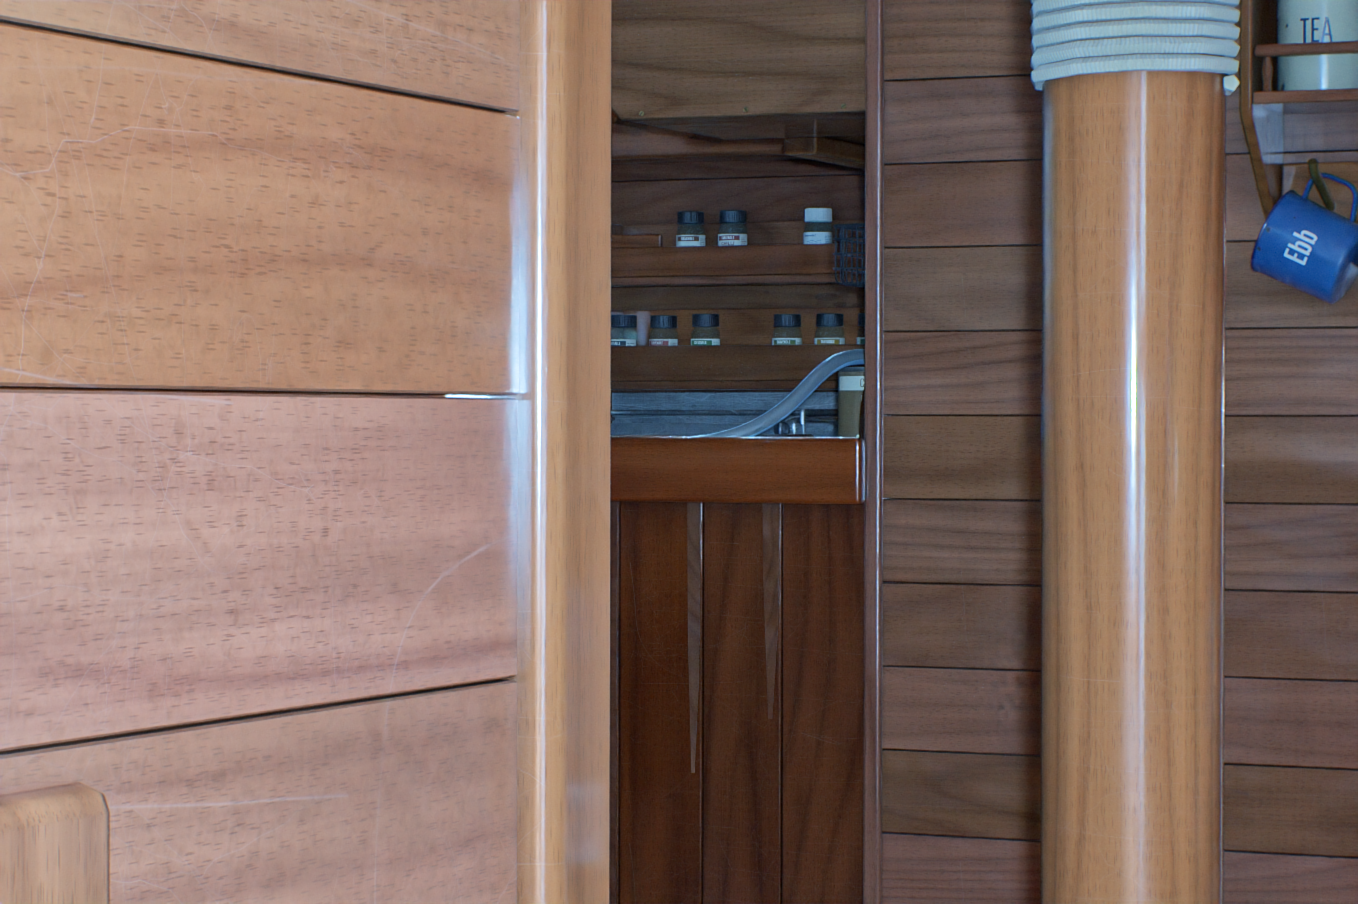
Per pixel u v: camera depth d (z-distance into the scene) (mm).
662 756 3804
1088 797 1773
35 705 855
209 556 929
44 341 857
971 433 3655
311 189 976
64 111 865
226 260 935
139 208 896
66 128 866
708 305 5512
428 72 1039
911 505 3683
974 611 3655
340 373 991
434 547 1044
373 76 1008
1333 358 3499
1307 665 3511
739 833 3767
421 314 1035
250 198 946
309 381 975
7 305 843
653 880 3809
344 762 995
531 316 1093
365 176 1004
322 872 984
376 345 1010
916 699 3682
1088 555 1772
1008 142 3637
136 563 896
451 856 1055
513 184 1090
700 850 3786
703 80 3782
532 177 1093
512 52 1089
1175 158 1765
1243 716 3538
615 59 3825
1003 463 3641
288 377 965
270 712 970
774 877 3751
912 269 3681
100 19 879
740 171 5488
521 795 1095
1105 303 1767
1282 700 3522
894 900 3693
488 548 1077
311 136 976
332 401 988
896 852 3692
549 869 1095
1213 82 1780
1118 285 1765
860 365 5276
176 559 914
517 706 1095
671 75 3798
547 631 1094
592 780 1116
